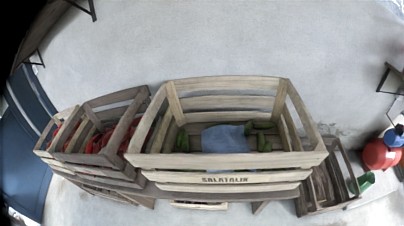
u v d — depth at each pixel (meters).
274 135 0.586
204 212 0.819
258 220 0.789
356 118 0.713
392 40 0.252
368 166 0.824
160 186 0.411
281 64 0.496
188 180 0.358
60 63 0.281
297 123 0.774
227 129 0.578
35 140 0.531
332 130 0.818
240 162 0.281
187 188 0.413
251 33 0.400
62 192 0.736
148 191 0.447
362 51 0.370
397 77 0.397
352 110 0.663
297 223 0.761
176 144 0.531
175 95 0.500
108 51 0.365
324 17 0.306
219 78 0.460
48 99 0.396
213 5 0.312
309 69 0.501
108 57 0.388
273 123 0.587
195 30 0.383
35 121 0.510
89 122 0.502
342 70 0.475
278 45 0.432
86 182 0.436
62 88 0.403
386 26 0.215
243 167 0.299
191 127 0.614
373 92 0.532
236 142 0.554
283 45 0.430
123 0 0.215
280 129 0.575
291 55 0.460
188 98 0.523
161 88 0.422
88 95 0.512
